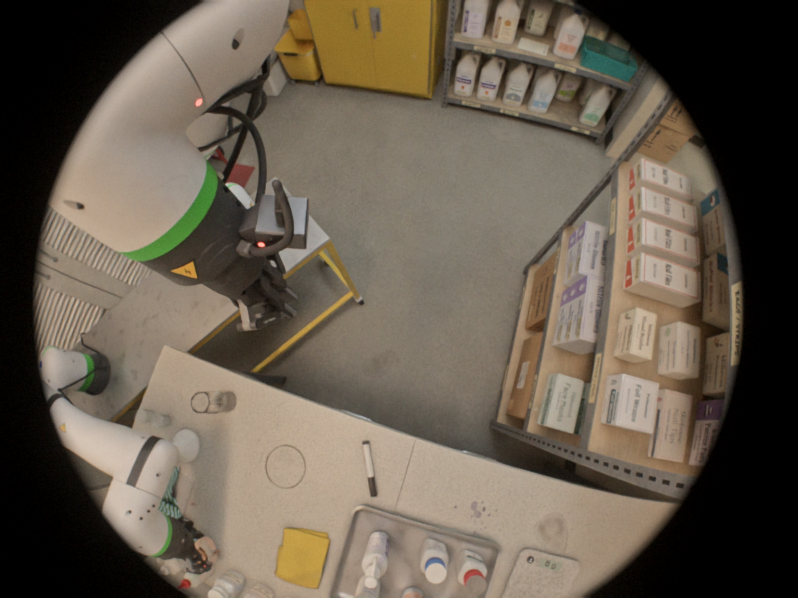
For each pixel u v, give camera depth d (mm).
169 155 184
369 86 2218
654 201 775
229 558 708
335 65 2112
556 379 1058
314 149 2177
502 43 1679
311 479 757
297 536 710
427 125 2169
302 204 266
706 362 707
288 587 682
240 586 661
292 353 1769
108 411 949
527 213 1916
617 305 778
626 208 856
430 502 724
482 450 1556
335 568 667
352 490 744
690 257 723
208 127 361
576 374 1135
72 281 1057
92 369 920
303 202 267
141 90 145
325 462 767
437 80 2239
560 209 1909
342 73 2166
